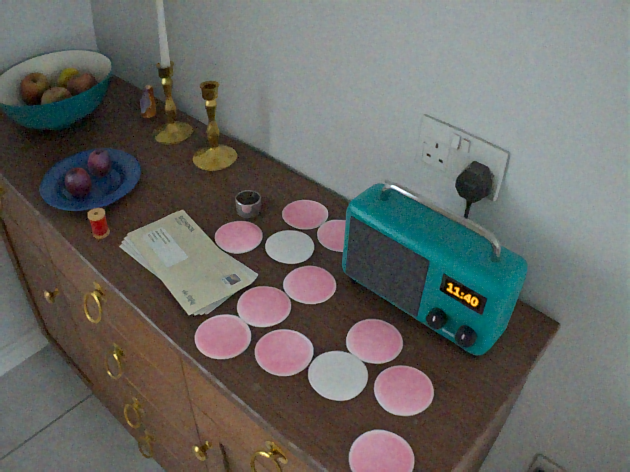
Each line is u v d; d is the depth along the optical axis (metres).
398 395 0.742
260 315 0.840
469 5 0.726
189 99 1.282
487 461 1.173
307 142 1.082
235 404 0.748
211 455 1.016
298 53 0.985
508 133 0.782
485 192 0.832
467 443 0.693
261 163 1.140
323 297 0.873
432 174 0.914
